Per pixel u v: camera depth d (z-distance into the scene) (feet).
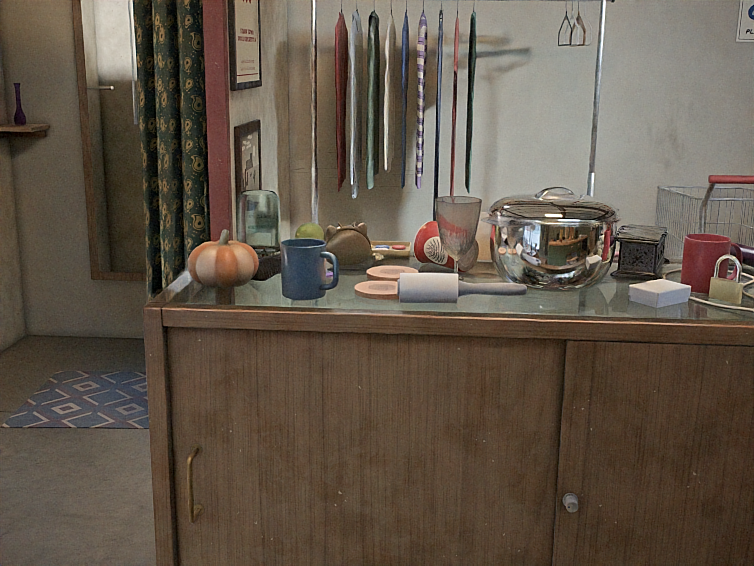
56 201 14.352
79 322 14.826
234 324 5.152
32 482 9.850
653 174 13.622
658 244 5.797
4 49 13.822
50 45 13.760
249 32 10.600
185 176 9.774
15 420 11.457
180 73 9.518
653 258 5.836
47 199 14.354
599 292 14.119
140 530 8.889
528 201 5.439
